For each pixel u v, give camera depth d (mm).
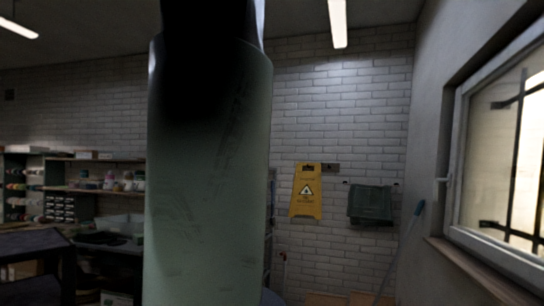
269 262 1848
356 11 1504
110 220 1864
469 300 670
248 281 59
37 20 1712
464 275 708
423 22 1395
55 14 1639
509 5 583
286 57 1816
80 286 1906
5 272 2234
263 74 58
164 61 50
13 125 2610
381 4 1437
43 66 2463
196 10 51
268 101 62
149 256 54
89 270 2392
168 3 52
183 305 52
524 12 557
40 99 2489
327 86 1746
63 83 2398
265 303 77
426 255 1056
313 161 1790
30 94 2523
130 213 2238
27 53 2212
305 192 1735
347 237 1743
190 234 51
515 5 560
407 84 1609
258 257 63
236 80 52
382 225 1599
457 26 892
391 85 1635
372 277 1708
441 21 1077
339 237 1758
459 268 682
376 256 1696
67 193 2262
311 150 1789
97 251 1571
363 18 1567
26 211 2549
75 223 2056
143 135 2173
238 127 53
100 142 2302
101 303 1723
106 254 1553
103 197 2317
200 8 51
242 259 57
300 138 1809
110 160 1994
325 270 1794
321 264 1797
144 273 56
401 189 1639
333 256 1775
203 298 52
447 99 1000
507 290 533
